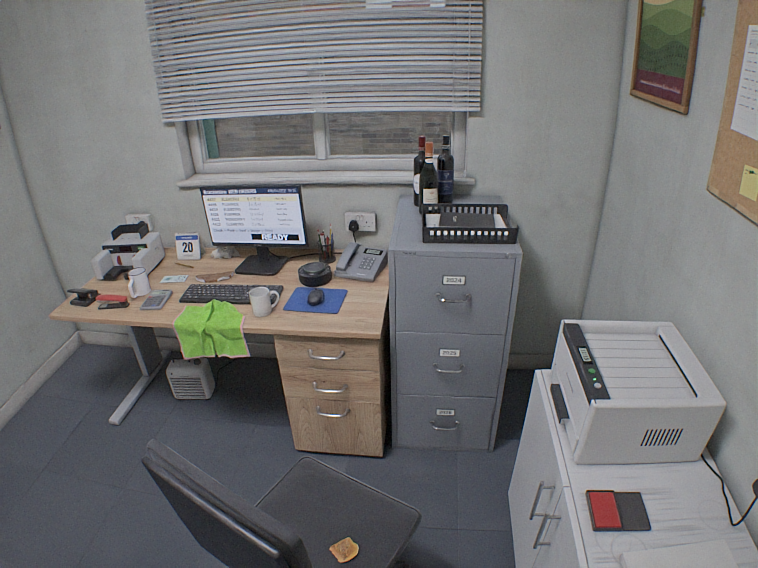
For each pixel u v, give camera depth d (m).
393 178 2.114
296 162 2.272
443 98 1.911
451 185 1.973
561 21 1.717
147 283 1.989
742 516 0.918
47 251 2.583
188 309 1.858
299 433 2.028
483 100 1.922
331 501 1.363
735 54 0.962
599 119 1.890
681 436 1.027
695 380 1.051
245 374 2.621
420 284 1.676
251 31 1.849
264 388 2.513
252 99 1.998
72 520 1.730
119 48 1.960
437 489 1.905
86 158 2.261
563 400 1.239
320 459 2.072
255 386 2.529
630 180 1.751
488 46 1.809
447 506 1.827
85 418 2.291
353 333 1.694
